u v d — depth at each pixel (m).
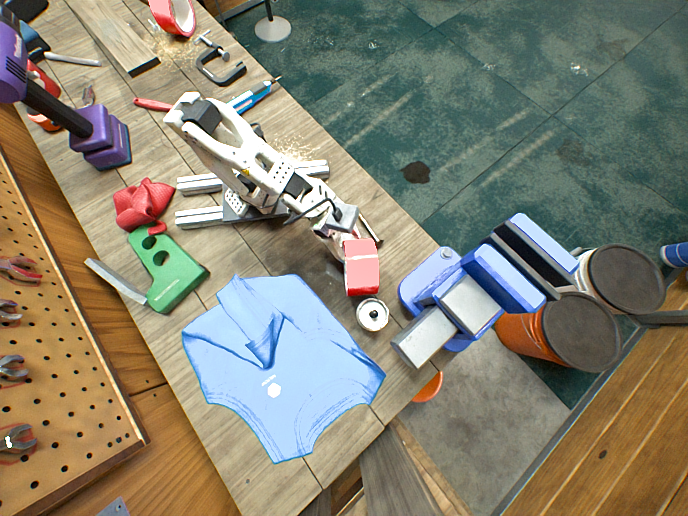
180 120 0.287
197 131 0.281
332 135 1.722
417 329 0.335
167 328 0.481
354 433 0.430
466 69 1.920
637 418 1.016
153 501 0.315
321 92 1.839
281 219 0.551
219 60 0.696
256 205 0.434
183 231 0.541
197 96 0.296
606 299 1.029
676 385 1.014
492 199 1.580
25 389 0.258
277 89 0.665
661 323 1.272
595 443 1.051
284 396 0.444
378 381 0.452
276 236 0.539
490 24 2.076
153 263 0.489
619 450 0.970
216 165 0.340
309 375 0.455
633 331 1.344
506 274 0.297
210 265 0.518
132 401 0.384
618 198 1.589
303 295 0.488
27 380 0.267
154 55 0.673
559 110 1.804
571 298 1.035
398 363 0.465
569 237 1.506
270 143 0.612
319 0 2.153
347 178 0.584
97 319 0.431
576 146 1.709
